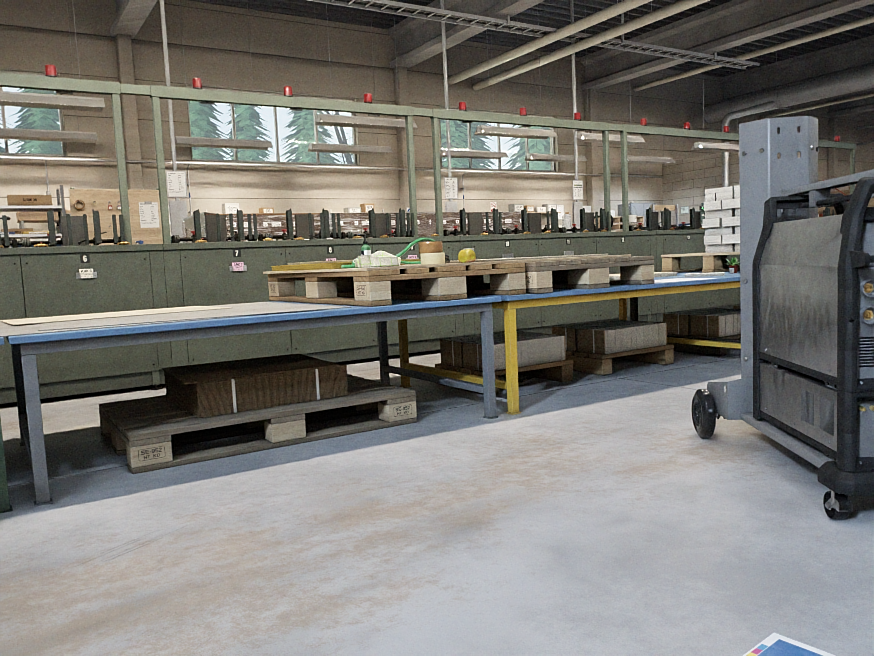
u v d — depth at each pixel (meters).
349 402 3.056
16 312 4.072
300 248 4.943
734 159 15.769
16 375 3.125
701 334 4.924
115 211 8.469
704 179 16.458
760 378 2.391
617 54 15.126
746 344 2.602
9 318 4.056
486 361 3.221
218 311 2.973
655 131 7.392
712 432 2.668
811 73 16.530
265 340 4.848
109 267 4.314
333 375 3.154
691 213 7.629
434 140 6.020
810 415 2.030
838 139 9.155
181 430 2.695
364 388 3.348
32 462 2.291
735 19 12.773
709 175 16.337
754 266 2.384
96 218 4.582
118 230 8.497
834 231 1.891
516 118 6.445
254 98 5.193
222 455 2.782
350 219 7.269
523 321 6.011
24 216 9.829
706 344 4.497
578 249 6.290
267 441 2.924
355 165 13.270
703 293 7.207
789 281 2.134
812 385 2.010
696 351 4.942
